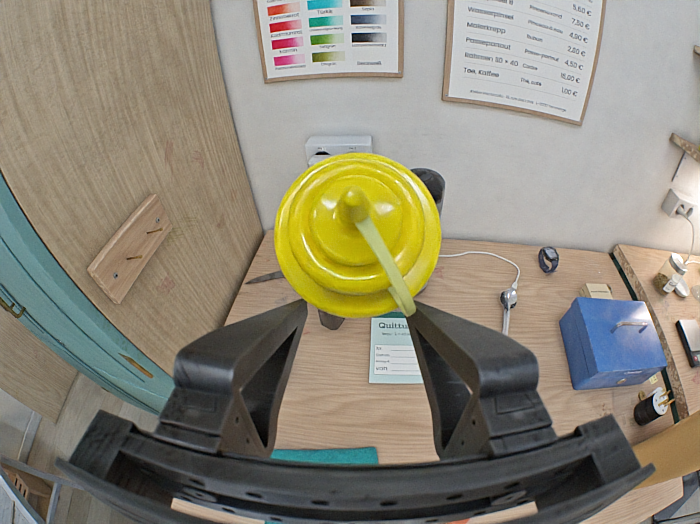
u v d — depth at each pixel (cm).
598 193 54.4
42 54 12.4
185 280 45.2
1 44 7.0
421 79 46.3
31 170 15.8
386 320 54.7
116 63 22.9
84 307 24.5
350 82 48.6
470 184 60.8
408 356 49.2
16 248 17.5
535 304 55.2
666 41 22.4
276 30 41.3
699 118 29.1
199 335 49.5
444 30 38.7
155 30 27.1
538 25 32.8
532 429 5.6
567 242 67.1
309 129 56.8
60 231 20.7
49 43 12.6
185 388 6.9
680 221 50.9
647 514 18.0
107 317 28.0
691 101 27.8
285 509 6.0
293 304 12.9
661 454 19.8
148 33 26.1
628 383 37.0
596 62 33.6
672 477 15.3
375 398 44.7
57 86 16.0
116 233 28.8
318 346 52.1
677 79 26.7
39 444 85.1
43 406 93.9
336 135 57.0
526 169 55.3
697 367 31.0
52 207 19.3
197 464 5.0
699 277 48.3
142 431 5.7
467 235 71.4
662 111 34.0
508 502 5.6
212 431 5.8
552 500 5.2
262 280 63.5
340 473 5.2
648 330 37.2
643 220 55.4
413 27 39.3
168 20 28.6
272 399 9.9
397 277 8.9
